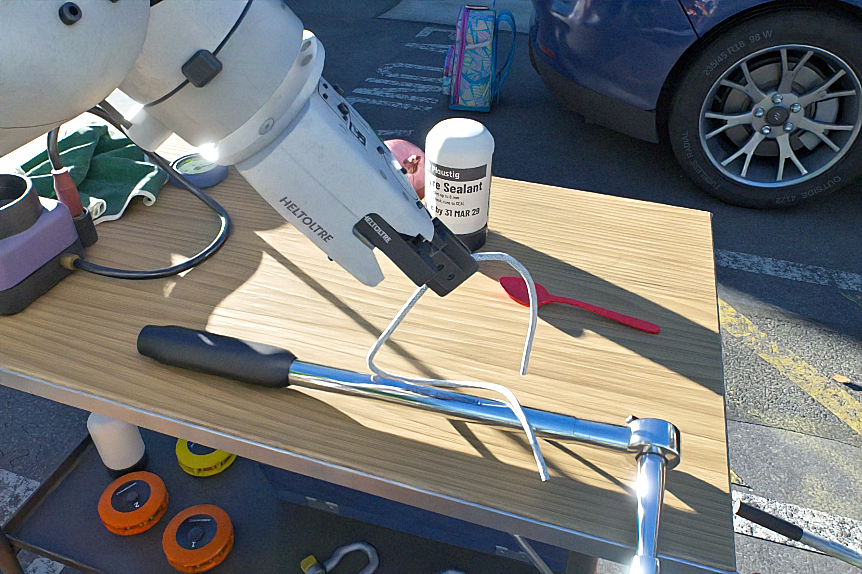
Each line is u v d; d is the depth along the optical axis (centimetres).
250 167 27.4
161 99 25.7
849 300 185.7
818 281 192.7
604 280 63.8
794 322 177.2
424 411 47.5
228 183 78.0
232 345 50.4
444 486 44.4
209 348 50.4
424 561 94.8
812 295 187.3
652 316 59.4
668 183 240.6
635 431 44.2
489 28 268.4
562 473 45.4
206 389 51.1
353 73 328.6
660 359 54.9
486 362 54.2
